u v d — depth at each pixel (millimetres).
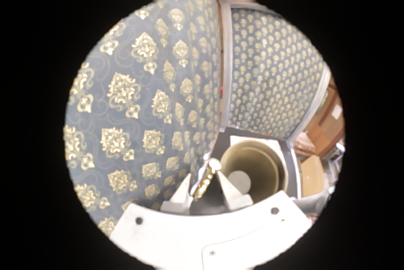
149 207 91
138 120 70
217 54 222
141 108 68
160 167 122
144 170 91
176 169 171
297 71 158
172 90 109
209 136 387
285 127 411
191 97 156
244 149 290
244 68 317
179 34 60
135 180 77
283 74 223
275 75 253
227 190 67
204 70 181
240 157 317
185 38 72
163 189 144
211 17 85
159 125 97
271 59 208
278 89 297
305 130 1218
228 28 148
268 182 218
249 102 432
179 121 147
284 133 458
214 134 517
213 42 170
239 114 545
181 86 125
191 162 235
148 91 66
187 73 119
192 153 256
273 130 495
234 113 553
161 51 57
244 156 314
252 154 297
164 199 144
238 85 400
